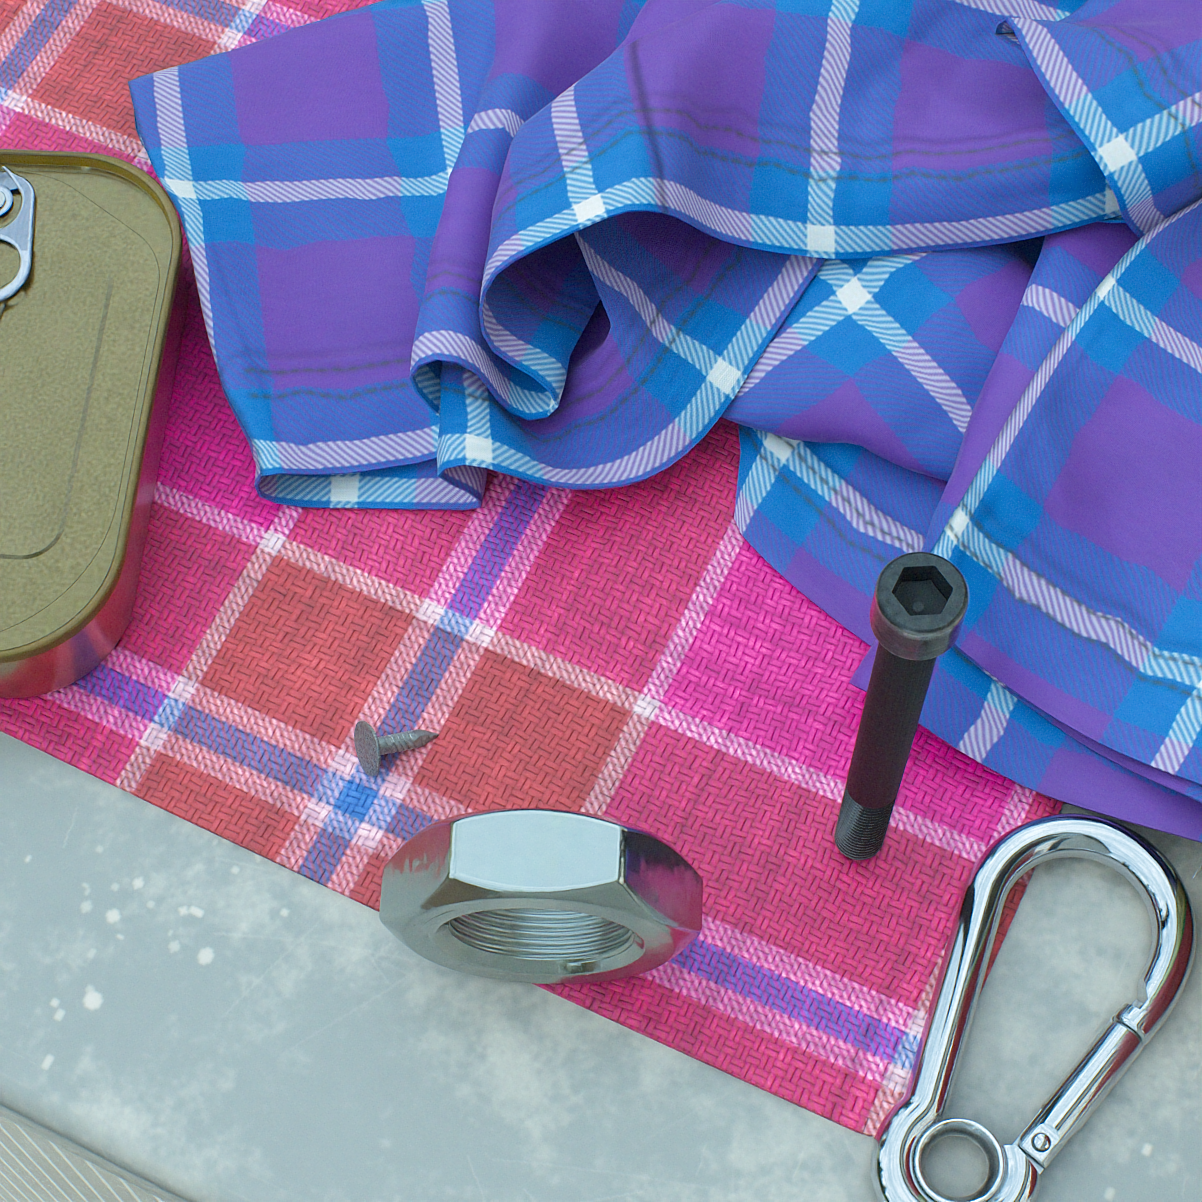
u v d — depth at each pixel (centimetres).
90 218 44.8
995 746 41.6
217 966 40.6
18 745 42.4
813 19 44.4
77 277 44.3
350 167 46.4
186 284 45.9
